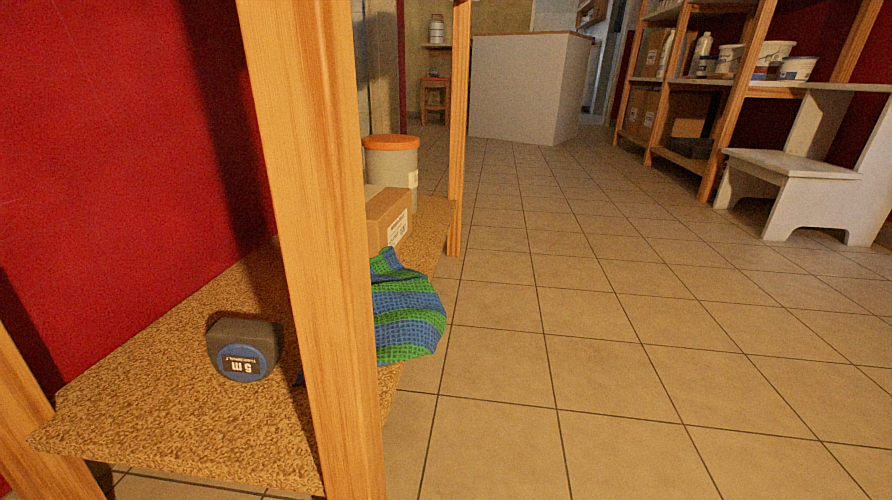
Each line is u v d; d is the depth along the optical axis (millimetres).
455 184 1027
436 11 3855
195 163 623
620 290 971
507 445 559
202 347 475
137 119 517
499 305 896
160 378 427
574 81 2932
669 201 1677
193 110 611
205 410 388
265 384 422
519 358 731
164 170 565
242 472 332
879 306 930
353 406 262
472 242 1224
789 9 1771
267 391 413
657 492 501
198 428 369
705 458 547
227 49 676
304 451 349
